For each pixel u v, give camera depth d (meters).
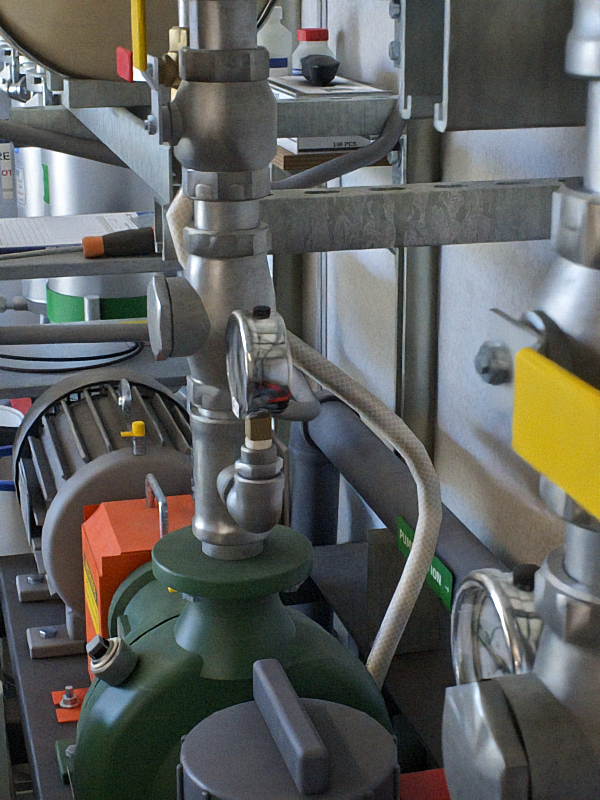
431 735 1.476
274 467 0.940
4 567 1.749
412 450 1.179
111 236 1.934
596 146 0.406
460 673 0.570
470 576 0.549
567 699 0.442
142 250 1.942
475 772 0.449
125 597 1.314
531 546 1.639
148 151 1.152
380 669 1.245
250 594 1.007
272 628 1.047
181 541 1.068
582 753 0.436
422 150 1.815
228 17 0.934
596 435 0.338
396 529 1.549
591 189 0.411
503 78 0.430
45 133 1.686
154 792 1.045
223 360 0.987
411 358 1.887
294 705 0.916
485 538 1.774
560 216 0.417
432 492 1.197
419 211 1.135
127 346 2.146
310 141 1.897
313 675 1.056
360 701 1.072
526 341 0.401
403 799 0.947
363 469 1.670
